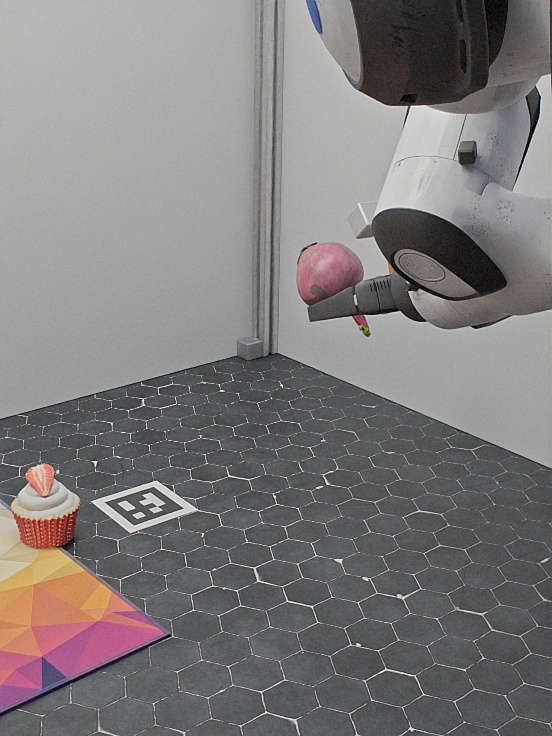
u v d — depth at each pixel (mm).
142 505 1137
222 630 924
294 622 937
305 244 1493
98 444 1281
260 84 1450
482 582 1004
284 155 1485
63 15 1244
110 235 1376
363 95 1340
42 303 1339
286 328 1570
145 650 895
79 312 1379
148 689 847
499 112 774
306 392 1451
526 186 1177
